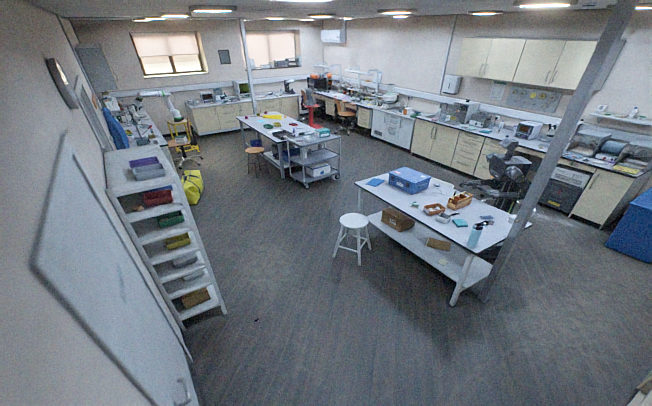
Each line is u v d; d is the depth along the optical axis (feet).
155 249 7.739
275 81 27.265
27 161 2.690
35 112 3.555
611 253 11.919
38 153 3.065
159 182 6.470
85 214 3.863
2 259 1.722
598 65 5.628
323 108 28.869
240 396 7.455
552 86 13.573
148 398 3.228
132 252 5.885
